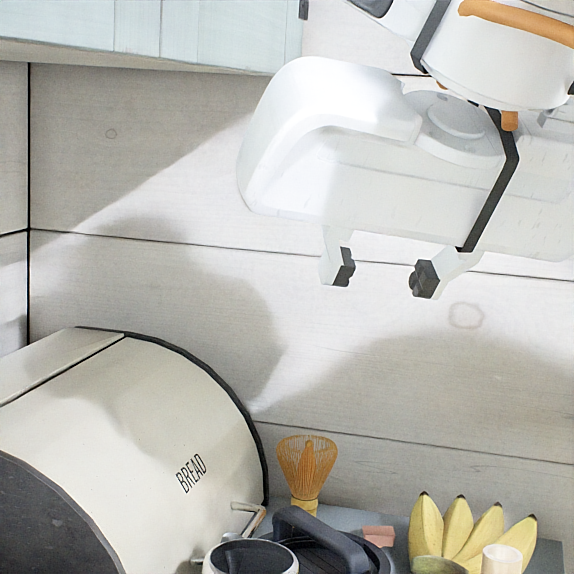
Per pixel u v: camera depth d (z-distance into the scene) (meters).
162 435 0.882
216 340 1.096
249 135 0.488
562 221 0.526
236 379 1.099
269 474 1.113
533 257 0.542
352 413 1.074
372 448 1.078
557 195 0.517
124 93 1.068
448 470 1.062
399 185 0.491
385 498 1.085
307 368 1.076
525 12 0.401
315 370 1.075
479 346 1.027
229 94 1.040
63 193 1.107
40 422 0.793
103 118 1.079
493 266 1.009
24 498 0.717
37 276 1.133
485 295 1.016
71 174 1.100
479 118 0.505
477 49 0.426
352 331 1.056
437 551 0.894
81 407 0.845
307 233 1.048
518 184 0.507
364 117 0.449
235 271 1.075
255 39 0.822
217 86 1.042
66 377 0.903
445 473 1.063
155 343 1.054
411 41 0.451
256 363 1.089
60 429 0.794
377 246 1.033
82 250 1.114
